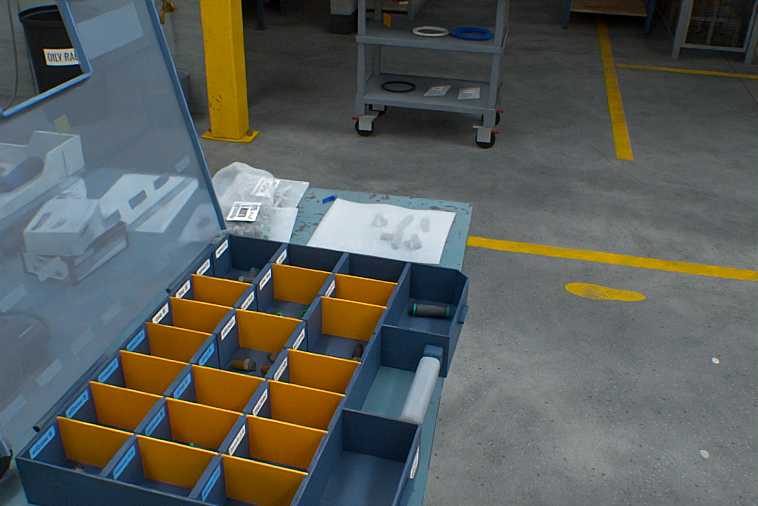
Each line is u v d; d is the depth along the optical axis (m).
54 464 0.751
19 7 4.121
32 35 3.744
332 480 0.757
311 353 0.845
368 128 3.903
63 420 0.745
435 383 0.898
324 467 0.731
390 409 0.857
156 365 0.837
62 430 0.753
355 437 0.781
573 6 6.145
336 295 1.010
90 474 0.681
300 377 0.865
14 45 4.117
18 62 4.281
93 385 0.795
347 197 1.333
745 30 5.621
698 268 2.841
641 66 5.232
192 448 0.714
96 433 0.741
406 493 0.692
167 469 0.738
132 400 0.789
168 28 3.991
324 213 1.277
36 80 3.936
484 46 3.553
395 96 3.828
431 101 3.773
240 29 3.659
